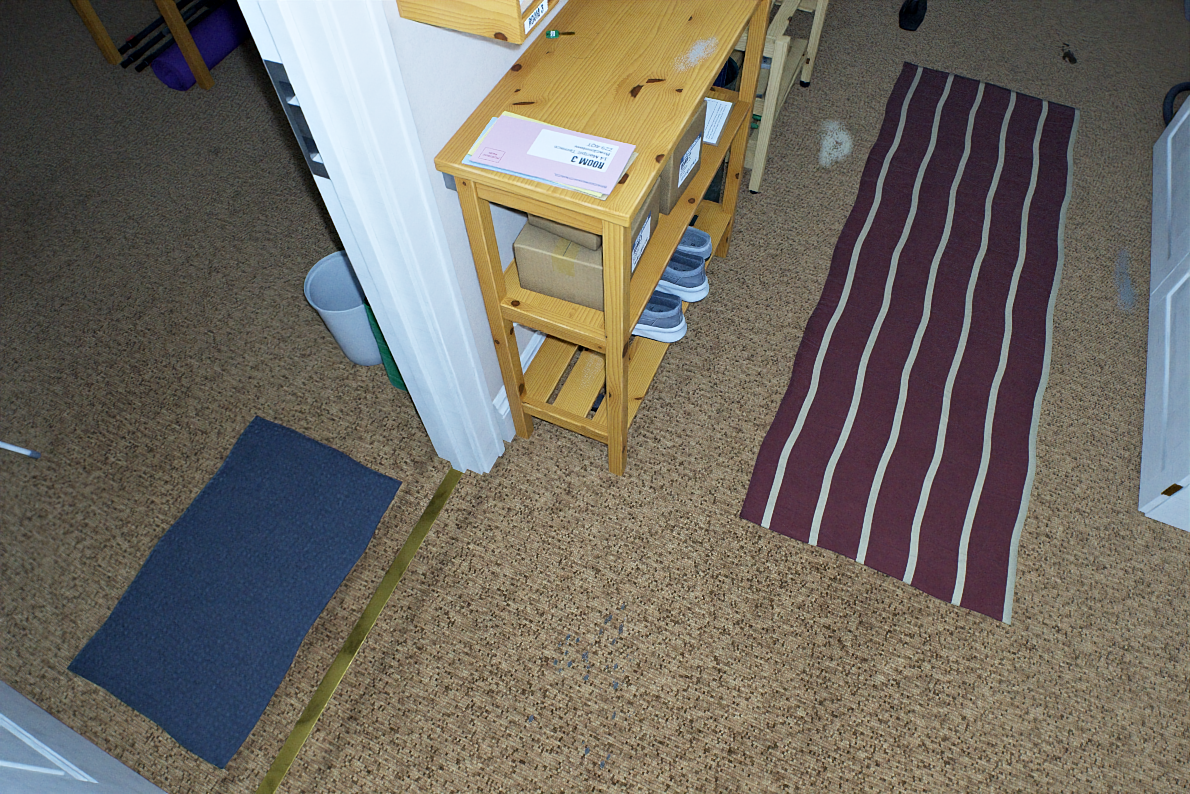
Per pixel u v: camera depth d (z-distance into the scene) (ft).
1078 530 5.375
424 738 4.753
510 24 2.771
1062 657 4.896
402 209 3.412
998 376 6.090
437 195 3.741
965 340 6.298
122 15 9.537
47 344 6.565
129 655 5.045
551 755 4.683
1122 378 6.071
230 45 8.724
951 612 5.090
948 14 8.973
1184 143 6.795
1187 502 5.089
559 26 4.140
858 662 4.934
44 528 5.593
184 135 8.087
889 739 4.670
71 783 3.635
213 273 6.957
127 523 5.604
